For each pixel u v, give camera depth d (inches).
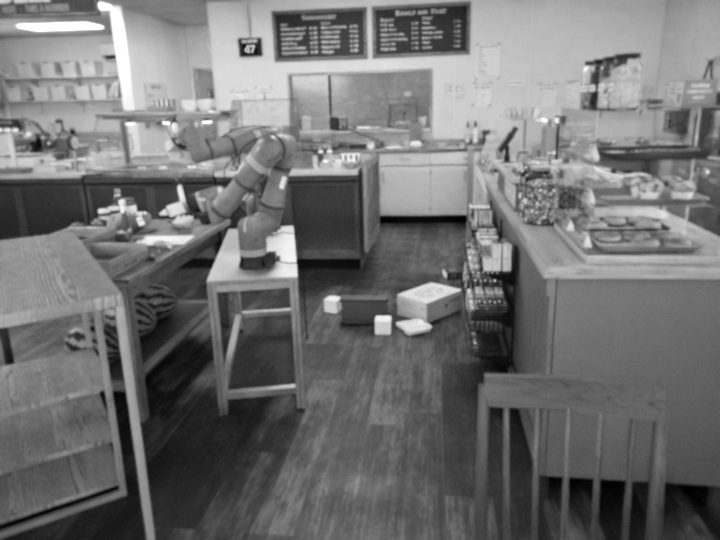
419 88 379.04
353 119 375.71
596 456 52.99
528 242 94.28
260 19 299.92
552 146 157.63
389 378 130.60
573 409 53.13
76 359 99.34
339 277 206.00
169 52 365.65
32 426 96.16
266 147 107.91
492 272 134.15
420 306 161.94
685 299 80.02
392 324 161.68
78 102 437.53
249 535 84.92
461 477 96.18
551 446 88.09
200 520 88.30
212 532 85.78
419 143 281.86
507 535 55.43
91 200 219.35
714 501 89.51
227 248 132.98
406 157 281.37
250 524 87.08
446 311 166.83
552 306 82.49
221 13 301.44
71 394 87.70
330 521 87.13
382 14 291.90
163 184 214.27
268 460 102.26
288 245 134.05
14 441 92.07
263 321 166.85
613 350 83.07
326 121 391.54
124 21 313.37
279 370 136.15
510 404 53.89
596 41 284.36
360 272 211.18
